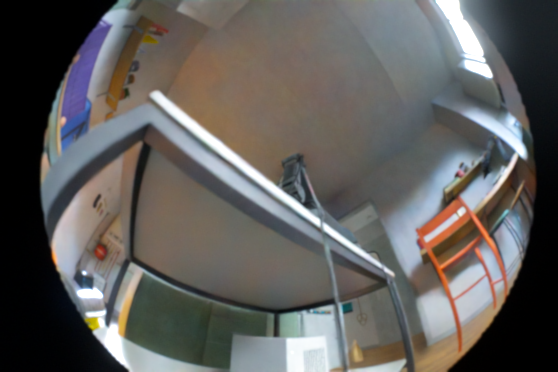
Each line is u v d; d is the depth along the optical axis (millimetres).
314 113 1960
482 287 467
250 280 546
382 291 2174
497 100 575
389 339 1447
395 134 2103
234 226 334
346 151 2291
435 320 686
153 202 293
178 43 1033
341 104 1881
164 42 845
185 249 414
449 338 372
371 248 2906
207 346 578
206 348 562
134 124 134
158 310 540
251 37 1370
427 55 1303
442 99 1540
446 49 1090
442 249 982
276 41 1417
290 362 285
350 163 2416
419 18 955
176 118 191
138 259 545
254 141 2180
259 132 2104
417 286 1074
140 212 317
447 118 1557
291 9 1167
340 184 2662
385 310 1887
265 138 2158
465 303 539
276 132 2111
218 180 215
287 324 1104
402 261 1369
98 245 1345
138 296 500
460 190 1202
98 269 1170
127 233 328
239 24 1254
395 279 2144
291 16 1225
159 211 311
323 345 401
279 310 964
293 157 643
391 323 1646
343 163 2415
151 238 393
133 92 982
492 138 719
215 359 532
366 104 1864
